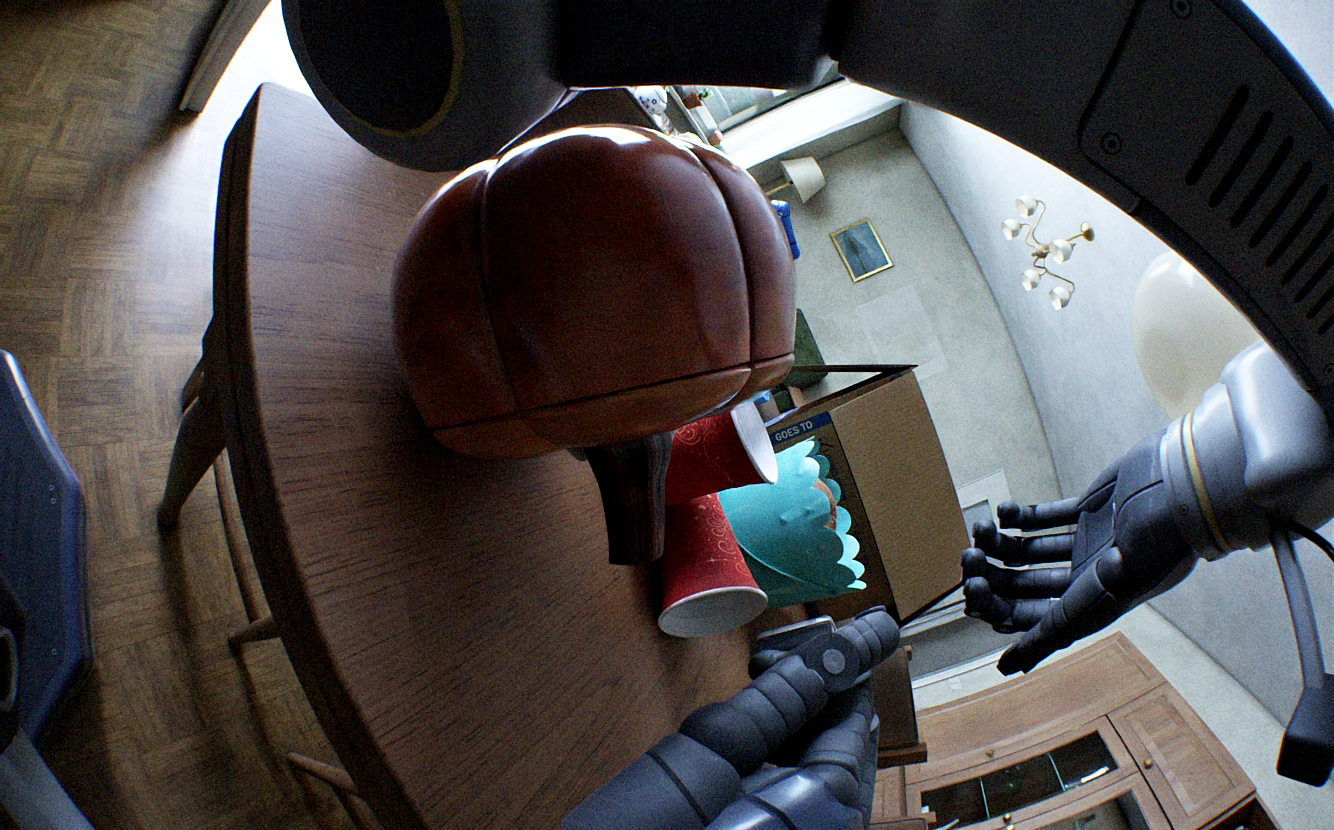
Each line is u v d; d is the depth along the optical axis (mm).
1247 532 71
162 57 476
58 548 206
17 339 245
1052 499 3287
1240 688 828
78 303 369
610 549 218
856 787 83
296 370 157
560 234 124
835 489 609
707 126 3049
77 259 361
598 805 78
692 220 134
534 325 129
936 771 1498
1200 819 419
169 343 555
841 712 109
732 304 145
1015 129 55
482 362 137
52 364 317
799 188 3542
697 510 358
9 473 159
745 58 65
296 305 164
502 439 148
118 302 453
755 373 162
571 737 211
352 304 194
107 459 404
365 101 84
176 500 423
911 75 57
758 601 337
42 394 295
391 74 75
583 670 243
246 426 141
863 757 95
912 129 3259
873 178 3693
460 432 150
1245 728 644
